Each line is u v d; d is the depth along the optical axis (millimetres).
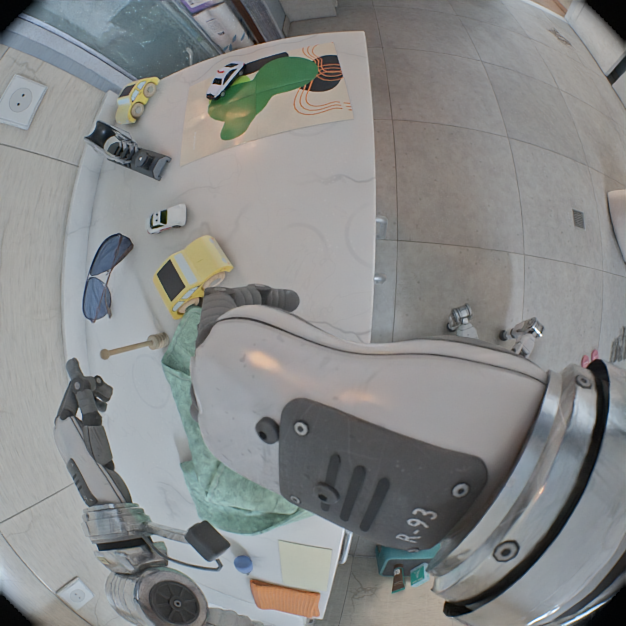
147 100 323
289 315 66
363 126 259
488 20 721
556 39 535
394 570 898
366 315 276
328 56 257
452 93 925
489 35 763
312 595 316
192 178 313
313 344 57
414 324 1077
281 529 322
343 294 279
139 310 346
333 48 253
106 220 359
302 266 287
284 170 284
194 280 270
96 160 344
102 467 142
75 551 237
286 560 326
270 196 290
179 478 358
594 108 615
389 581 966
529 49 688
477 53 829
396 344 54
